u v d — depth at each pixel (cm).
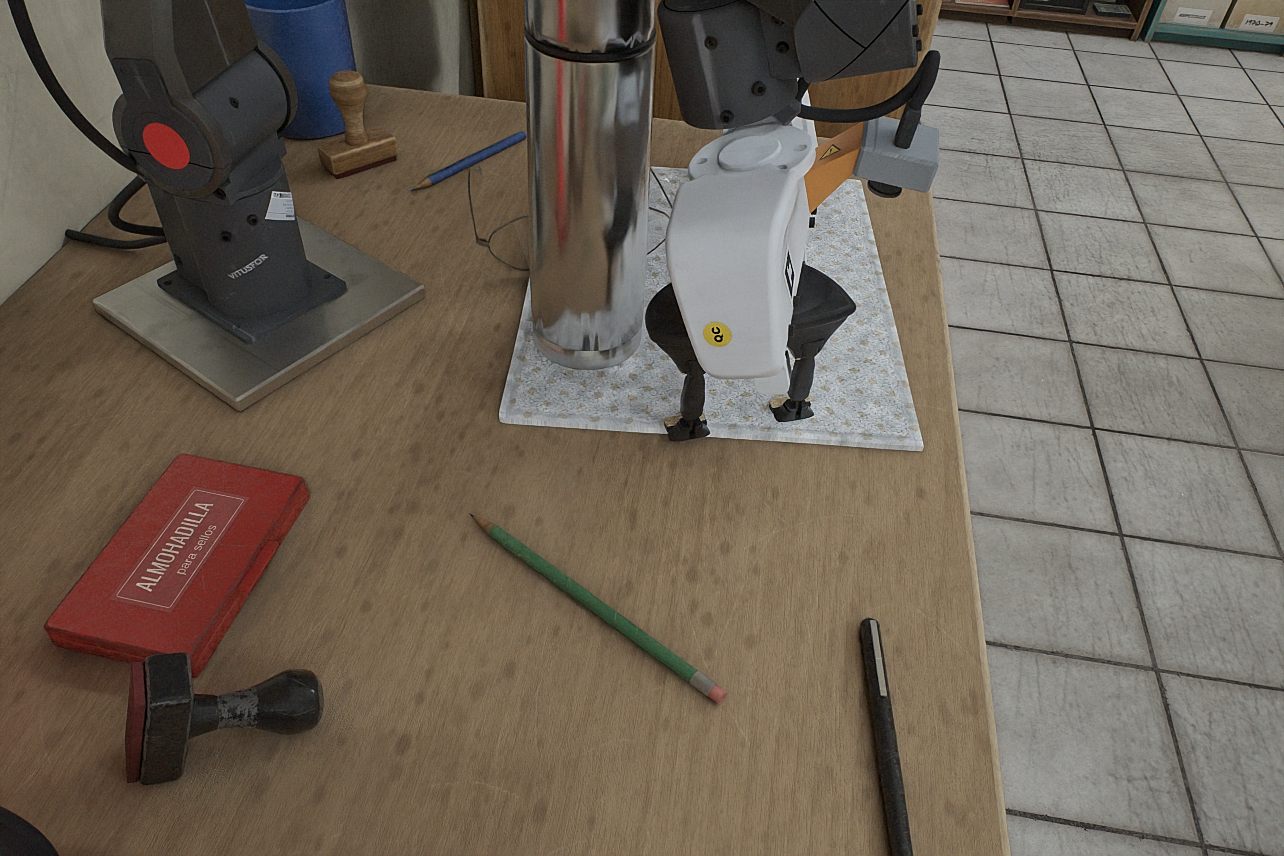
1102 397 198.9
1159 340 213.7
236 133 51.0
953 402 58.6
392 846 38.0
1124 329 216.1
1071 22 336.5
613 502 51.5
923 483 53.5
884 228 72.4
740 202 41.9
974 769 41.4
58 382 56.3
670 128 82.4
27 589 45.9
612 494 51.9
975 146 275.9
